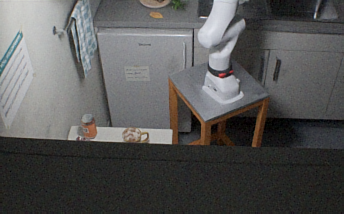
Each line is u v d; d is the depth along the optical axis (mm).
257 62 2536
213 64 2042
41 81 1641
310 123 2965
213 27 1861
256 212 290
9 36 1334
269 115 2844
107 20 2369
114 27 2429
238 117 2967
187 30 2413
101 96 2696
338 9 2433
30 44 1513
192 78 2226
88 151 334
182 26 2356
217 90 2090
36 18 1557
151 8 2453
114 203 297
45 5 1643
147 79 2606
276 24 2318
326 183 305
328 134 2939
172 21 2349
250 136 2941
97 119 2607
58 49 1829
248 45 2454
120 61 2521
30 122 1542
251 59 2524
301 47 2436
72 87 2061
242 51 2487
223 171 316
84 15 1955
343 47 2413
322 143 2880
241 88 2164
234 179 310
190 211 291
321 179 308
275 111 2814
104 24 2377
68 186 308
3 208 294
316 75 2575
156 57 2483
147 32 2387
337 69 2530
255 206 293
